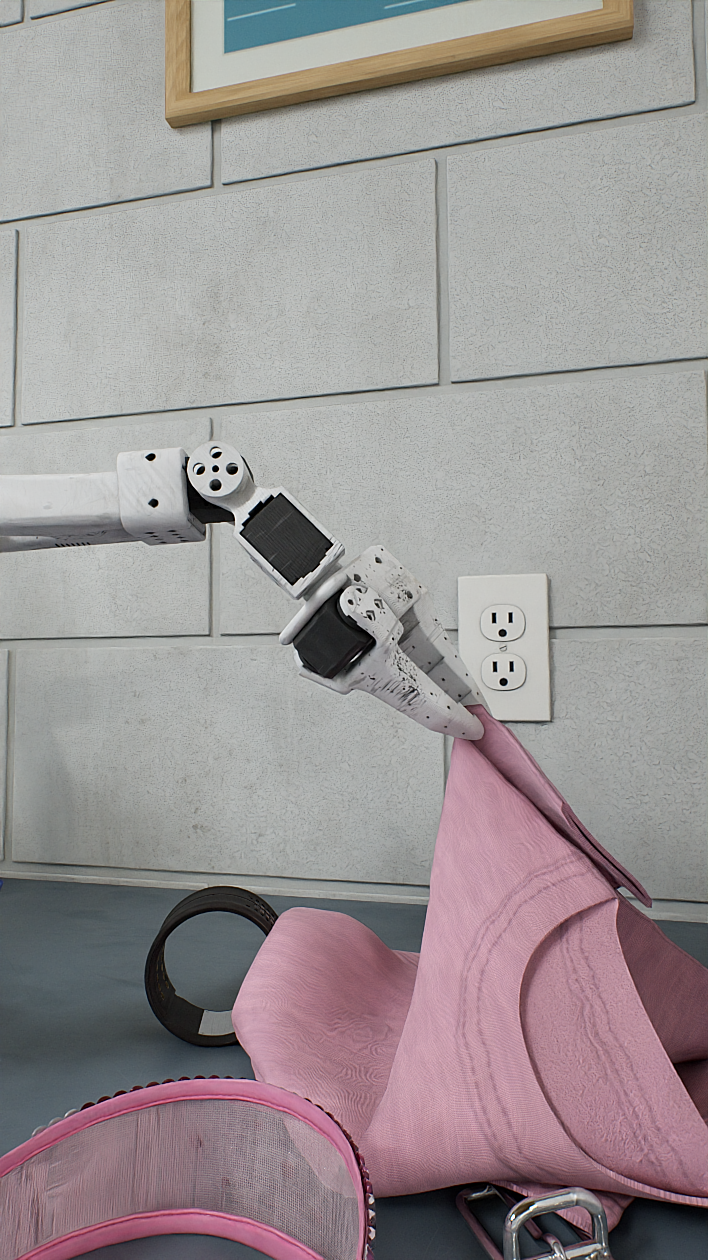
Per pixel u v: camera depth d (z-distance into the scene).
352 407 0.661
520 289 0.632
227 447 0.332
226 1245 0.247
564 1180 0.251
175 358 0.705
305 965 0.365
